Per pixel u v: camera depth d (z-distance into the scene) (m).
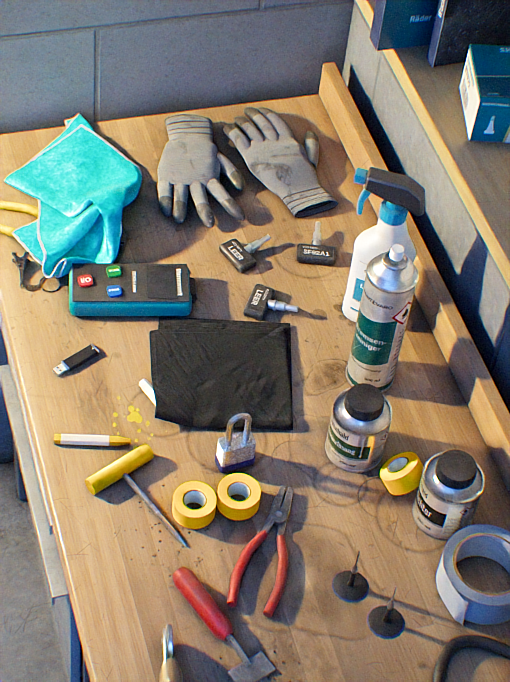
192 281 2.036
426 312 2.054
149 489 1.834
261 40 2.284
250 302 2.034
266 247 2.125
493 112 1.414
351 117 2.235
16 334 1.978
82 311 1.994
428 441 1.921
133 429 1.892
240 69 2.315
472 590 1.727
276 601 1.734
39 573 2.727
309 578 1.771
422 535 1.825
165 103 2.322
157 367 1.957
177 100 2.325
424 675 1.700
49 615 2.672
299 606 1.744
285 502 1.827
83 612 1.714
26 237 2.079
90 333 1.991
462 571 1.796
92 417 1.899
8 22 2.125
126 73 2.256
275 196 2.196
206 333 2.002
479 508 1.859
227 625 1.694
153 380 1.939
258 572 1.770
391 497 1.858
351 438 1.831
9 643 2.628
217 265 2.094
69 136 2.229
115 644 1.691
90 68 2.229
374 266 1.828
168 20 2.204
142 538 1.787
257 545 1.784
